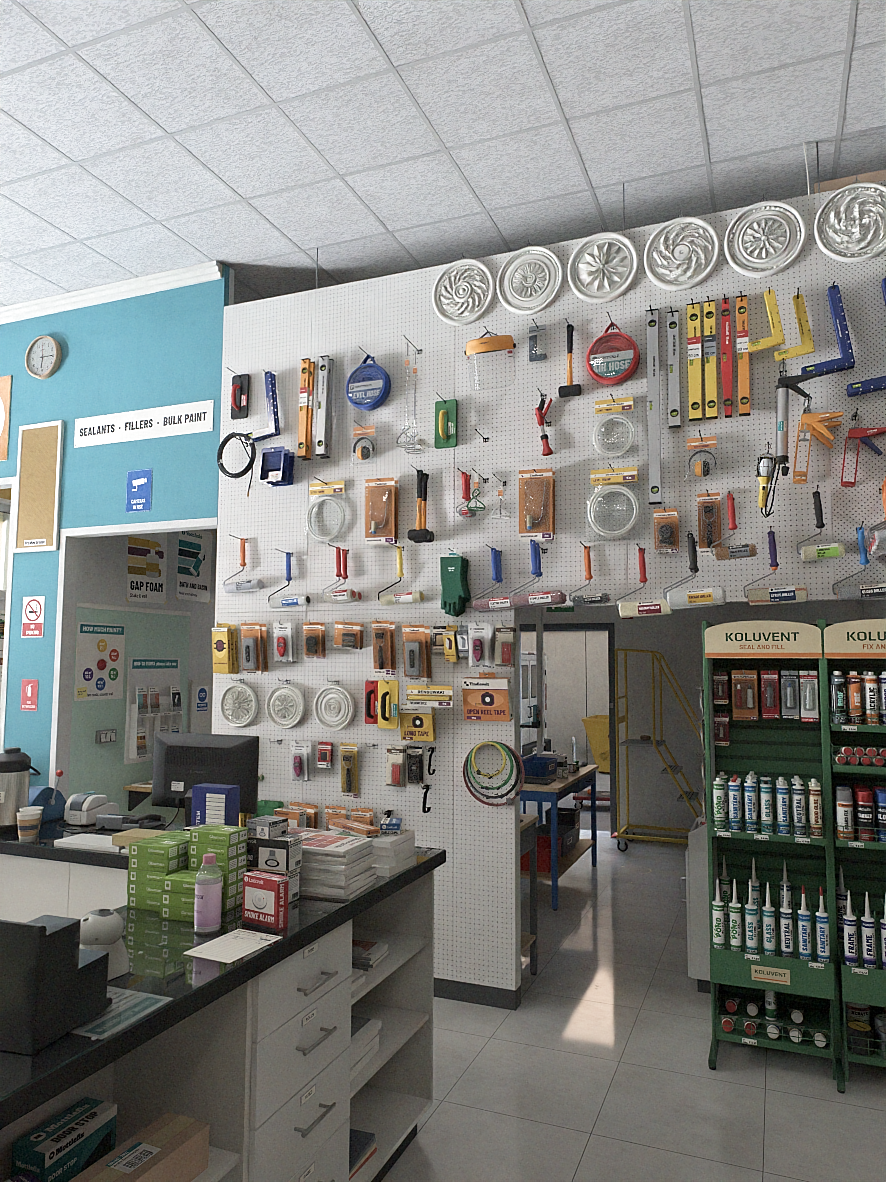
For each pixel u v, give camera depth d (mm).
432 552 4529
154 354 5400
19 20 3258
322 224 4770
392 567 4614
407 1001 3167
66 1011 1601
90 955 1705
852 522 3751
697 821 4860
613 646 8409
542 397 4330
